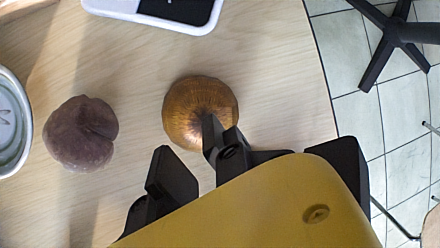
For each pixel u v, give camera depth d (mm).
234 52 218
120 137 224
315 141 247
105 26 199
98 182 231
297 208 60
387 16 973
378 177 1164
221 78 222
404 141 1137
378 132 1102
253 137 239
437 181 1247
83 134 183
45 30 191
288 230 55
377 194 1190
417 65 1037
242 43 217
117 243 92
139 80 214
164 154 150
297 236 53
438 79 1084
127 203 239
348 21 961
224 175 104
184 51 213
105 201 236
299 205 60
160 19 193
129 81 213
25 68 196
